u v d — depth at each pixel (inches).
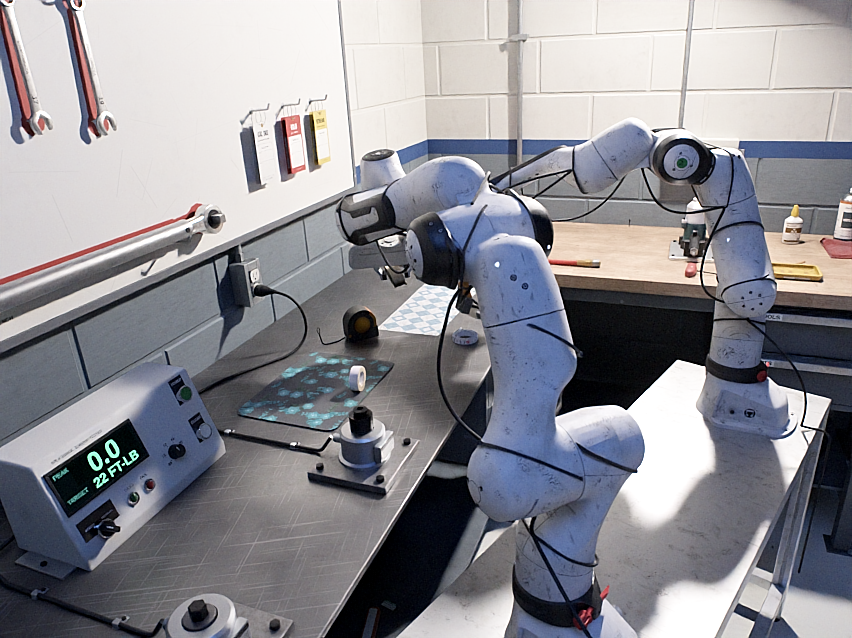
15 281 39.38
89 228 45.61
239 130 59.99
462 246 33.80
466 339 62.10
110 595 34.66
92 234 45.90
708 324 87.96
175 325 56.01
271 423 50.47
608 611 35.71
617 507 49.29
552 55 94.75
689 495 50.16
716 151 52.85
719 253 54.60
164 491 41.48
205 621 29.23
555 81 95.97
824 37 82.07
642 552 44.80
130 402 40.90
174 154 52.60
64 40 42.24
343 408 51.87
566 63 94.47
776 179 90.25
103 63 45.28
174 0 50.86
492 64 98.31
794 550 68.11
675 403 62.98
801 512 66.28
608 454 32.03
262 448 47.28
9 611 33.86
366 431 43.37
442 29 99.00
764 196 91.63
